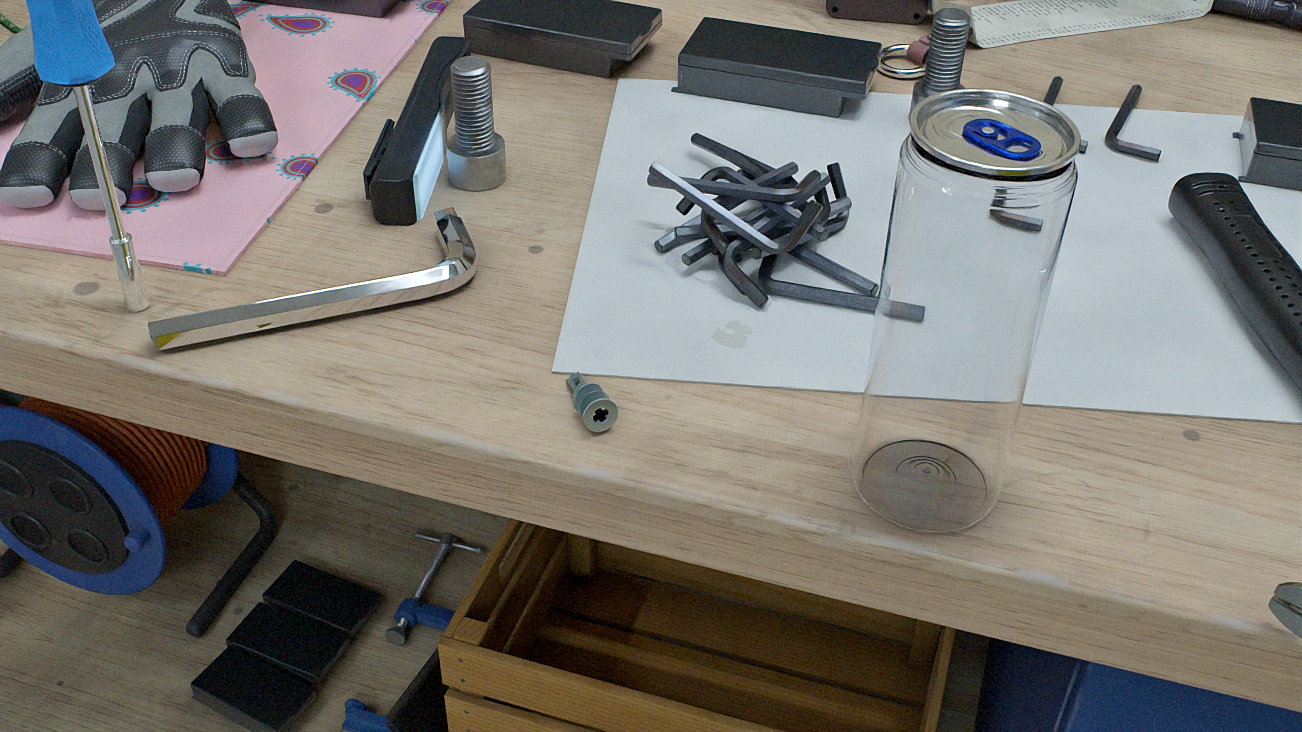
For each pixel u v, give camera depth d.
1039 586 0.493
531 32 0.797
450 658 1.095
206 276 0.630
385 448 0.560
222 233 0.654
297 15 0.854
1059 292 0.631
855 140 0.742
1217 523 0.514
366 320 0.605
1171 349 0.598
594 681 1.062
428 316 0.609
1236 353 0.597
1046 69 0.820
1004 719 0.958
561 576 1.378
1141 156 0.732
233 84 0.714
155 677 1.310
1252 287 0.600
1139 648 0.496
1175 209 0.669
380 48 0.818
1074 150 0.418
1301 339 0.567
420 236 0.660
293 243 0.653
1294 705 0.489
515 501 0.555
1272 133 0.709
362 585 1.411
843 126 0.754
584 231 0.664
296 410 0.564
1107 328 0.609
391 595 1.401
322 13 0.857
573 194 0.693
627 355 0.587
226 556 1.439
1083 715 0.613
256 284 0.626
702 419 0.556
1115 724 0.610
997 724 1.013
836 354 0.590
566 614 1.386
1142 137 0.752
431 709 1.239
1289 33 0.872
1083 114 0.772
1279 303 0.585
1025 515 0.516
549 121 0.754
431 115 0.703
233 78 0.720
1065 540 0.505
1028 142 0.429
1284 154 0.700
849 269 0.632
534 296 0.622
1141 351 0.596
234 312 0.586
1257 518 0.516
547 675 1.067
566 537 1.374
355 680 1.314
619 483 0.530
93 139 0.553
